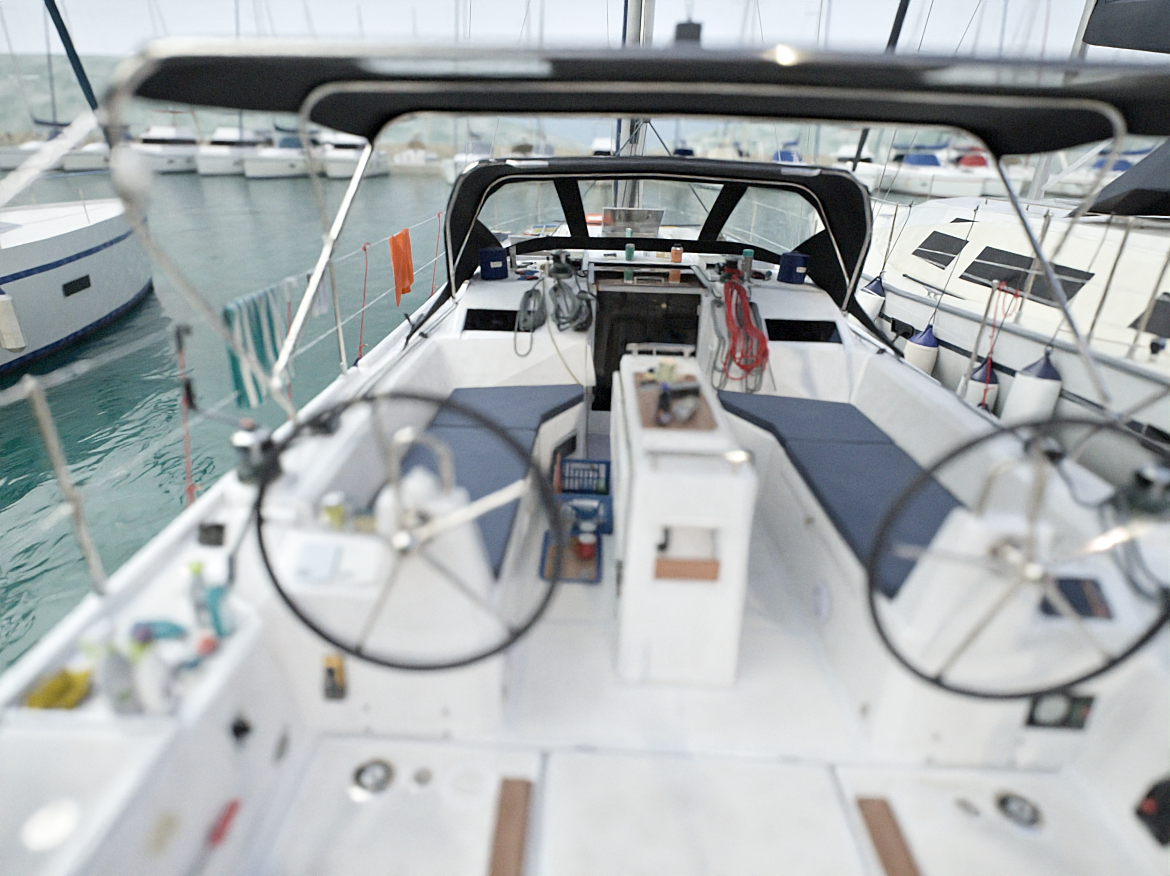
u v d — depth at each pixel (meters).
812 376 3.691
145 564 2.123
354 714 2.077
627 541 2.241
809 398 3.681
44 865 1.269
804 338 3.750
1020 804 1.919
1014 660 1.913
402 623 1.953
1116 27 5.603
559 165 3.426
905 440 3.078
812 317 3.861
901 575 2.120
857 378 3.675
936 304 4.593
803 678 2.360
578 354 3.773
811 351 3.706
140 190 1.515
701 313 3.995
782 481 3.093
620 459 2.435
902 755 2.047
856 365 3.685
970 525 1.794
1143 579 1.968
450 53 1.370
